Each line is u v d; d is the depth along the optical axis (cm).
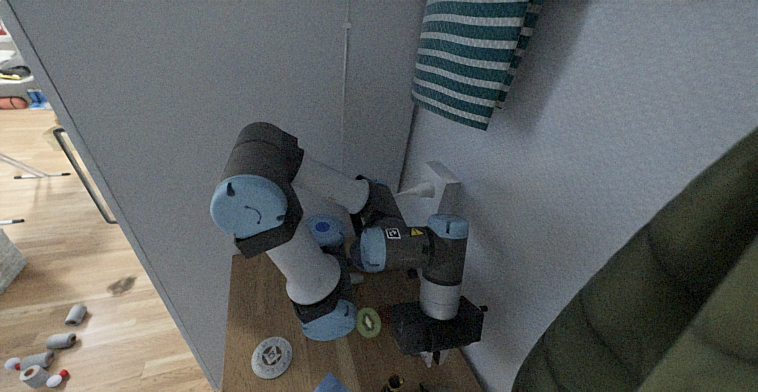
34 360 117.1
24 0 37.0
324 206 73.4
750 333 10.1
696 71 22.7
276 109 55.1
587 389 24.2
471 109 37.2
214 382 108.8
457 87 37.6
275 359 51.6
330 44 51.3
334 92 56.7
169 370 123.5
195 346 92.3
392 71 57.8
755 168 13.2
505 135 41.9
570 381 25.4
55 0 37.8
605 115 29.1
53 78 42.4
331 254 45.7
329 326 42.3
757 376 10.2
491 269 47.8
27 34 38.9
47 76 42.3
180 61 46.0
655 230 17.5
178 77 47.2
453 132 53.7
